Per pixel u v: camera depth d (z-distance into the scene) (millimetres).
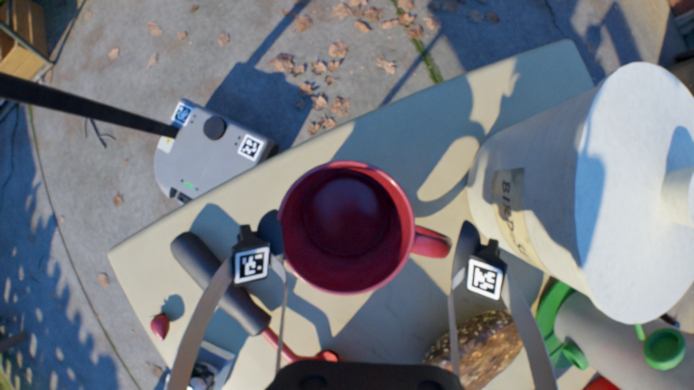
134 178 975
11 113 940
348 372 60
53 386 1069
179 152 810
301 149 259
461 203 263
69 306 1022
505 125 257
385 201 259
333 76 950
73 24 910
